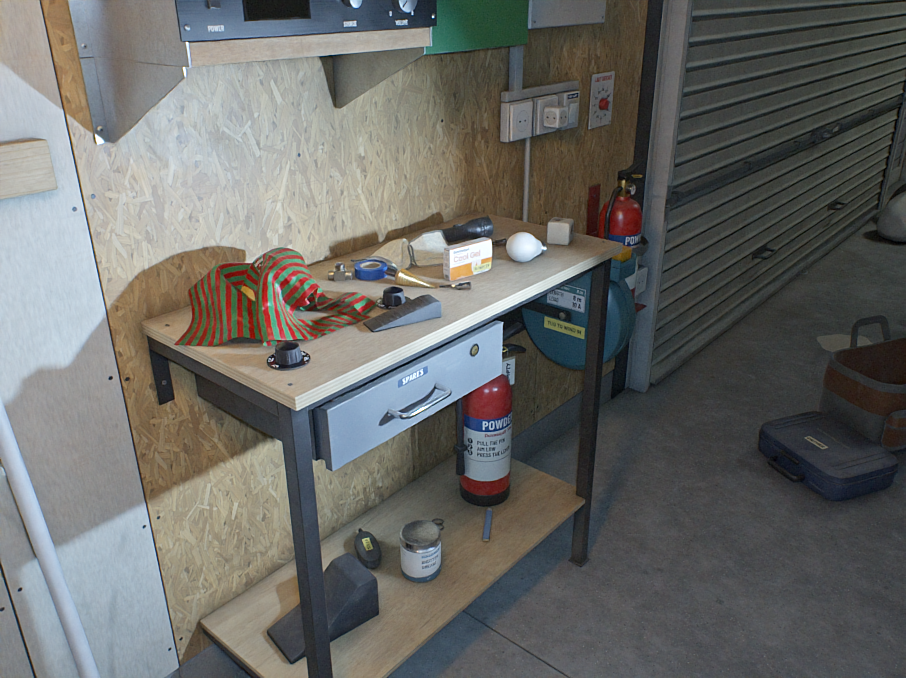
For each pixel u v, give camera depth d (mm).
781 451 2335
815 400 2762
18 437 1172
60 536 1269
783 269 3802
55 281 1151
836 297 3657
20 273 1110
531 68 1895
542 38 1896
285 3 1032
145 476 1363
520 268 1499
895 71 4472
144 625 1449
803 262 4048
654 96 2402
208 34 962
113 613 1389
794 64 3160
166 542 1436
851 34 3632
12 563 1219
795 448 2307
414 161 1668
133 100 1071
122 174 1186
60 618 1102
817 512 2181
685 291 2925
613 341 1879
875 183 4774
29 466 1197
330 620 1482
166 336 1227
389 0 1168
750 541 2070
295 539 1173
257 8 1002
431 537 1621
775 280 3760
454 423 2053
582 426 1832
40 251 1123
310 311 1308
